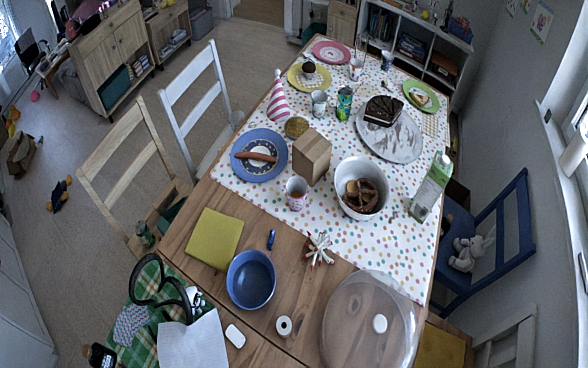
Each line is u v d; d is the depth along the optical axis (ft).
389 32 6.780
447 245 3.754
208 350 2.189
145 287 2.413
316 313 2.357
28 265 4.938
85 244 5.323
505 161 3.664
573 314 1.201
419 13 5.763
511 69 3.723
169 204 4.009
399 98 3.777
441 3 5.618
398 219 2.794
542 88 2.435
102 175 6.285
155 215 3.932
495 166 4.088
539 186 2.400
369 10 6.973
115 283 4.941
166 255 2.576
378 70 4.109
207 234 2.657
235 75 8.048
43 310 4.453
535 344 1.777
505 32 4.087
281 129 3.357
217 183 2.974
